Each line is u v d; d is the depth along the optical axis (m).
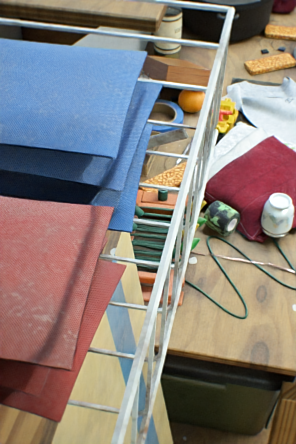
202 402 1.500
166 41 0.709
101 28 1.385
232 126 1.586
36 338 0.490
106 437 0.895
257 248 1.382
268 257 1.367
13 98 0.615
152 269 1.343
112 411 0.546
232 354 1.218
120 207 0.661
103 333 0.858
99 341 0.844
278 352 1.222
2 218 0.560
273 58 1.794
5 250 0.536
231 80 1.754
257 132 1.477
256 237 1.394
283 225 1.348
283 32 1.877
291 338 1.242
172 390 1.486
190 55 1.825
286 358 1.214
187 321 1.264
